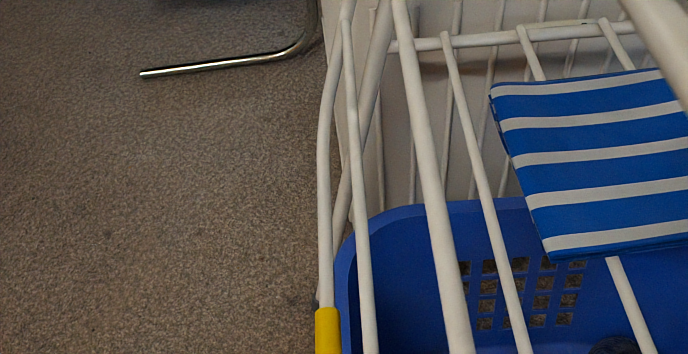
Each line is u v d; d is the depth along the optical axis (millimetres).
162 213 1020
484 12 569
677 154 398
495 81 636
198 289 915
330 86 525
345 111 675
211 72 1259
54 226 1021
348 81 424
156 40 1351
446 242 201
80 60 1326
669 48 96
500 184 770
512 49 604
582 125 423
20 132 1186
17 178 1103
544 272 721
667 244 356
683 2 568
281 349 840
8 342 884
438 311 764
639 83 442
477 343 807
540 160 399
